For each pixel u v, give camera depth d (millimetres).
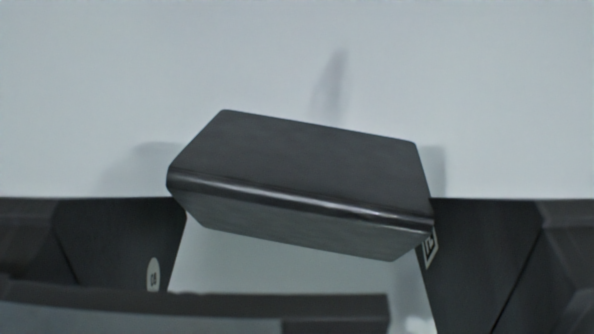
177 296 56
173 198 149
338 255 193
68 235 76
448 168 188
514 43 183
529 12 181
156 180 196
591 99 181
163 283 135
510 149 185
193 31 191
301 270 194
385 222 134
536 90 183
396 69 187
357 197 136
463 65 185
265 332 52
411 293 191
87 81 196
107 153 197
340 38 188
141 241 116
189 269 197
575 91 182
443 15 184
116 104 196
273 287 195
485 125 185
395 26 186
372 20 186
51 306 53
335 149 166
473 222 102
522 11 181
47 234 69
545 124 184
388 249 163
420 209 134
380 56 187
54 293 55
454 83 185
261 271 195
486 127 185
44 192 200
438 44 185
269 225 160
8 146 201
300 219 142
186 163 140
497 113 185
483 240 96
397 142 182
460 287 109
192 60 192
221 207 148
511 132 185
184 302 55
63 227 74
